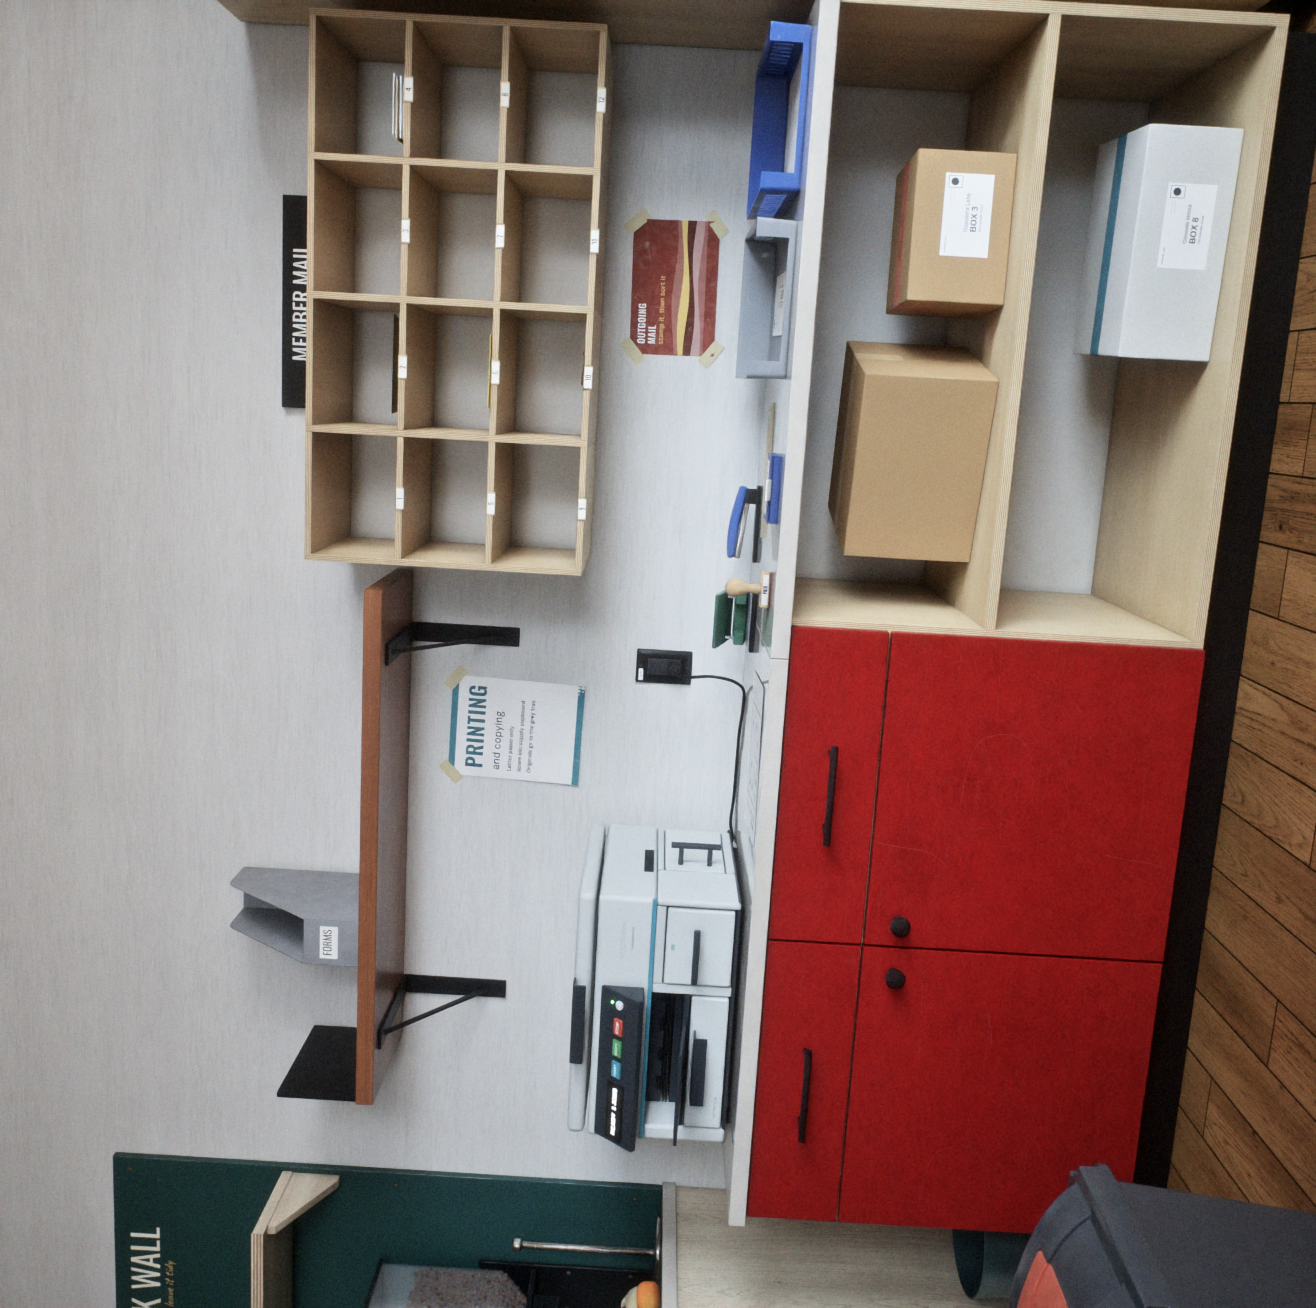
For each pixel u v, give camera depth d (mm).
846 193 2484
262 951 2818
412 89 2196
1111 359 2533
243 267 2556
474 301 2260
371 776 2430
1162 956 2188
